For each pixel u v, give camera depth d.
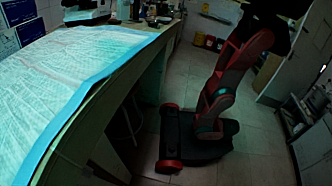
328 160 0.432
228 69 0.463
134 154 0.895
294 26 1.420
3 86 0.086
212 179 0.835
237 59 0.397
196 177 0.837
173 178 0.811
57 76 0.127
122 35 0.291
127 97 0.575
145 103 1.304
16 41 0.175
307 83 1.185
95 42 0.238
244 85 2.050
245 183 0.813
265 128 1.341
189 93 1.557
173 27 0.558
